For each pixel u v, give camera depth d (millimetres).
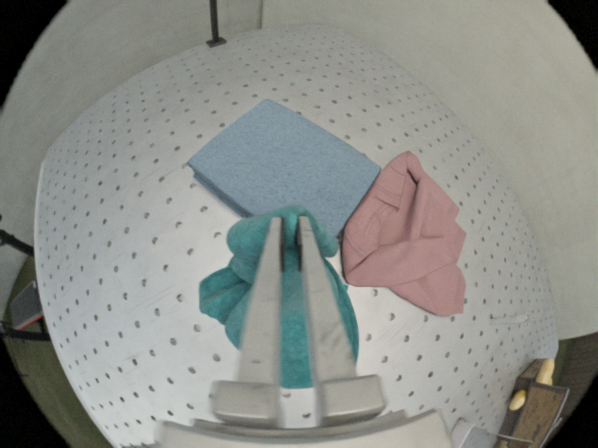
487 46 312
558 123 233
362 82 501
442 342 298
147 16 544
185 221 310
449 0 281
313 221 169
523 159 427
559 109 204
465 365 283
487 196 437
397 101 495
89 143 326
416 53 556
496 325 319
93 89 669
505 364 285
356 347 259
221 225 317
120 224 286
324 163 321
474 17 266
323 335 62
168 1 542
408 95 520
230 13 907
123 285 255
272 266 95
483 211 415
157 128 363
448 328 308
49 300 184
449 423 230
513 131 416
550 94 210
